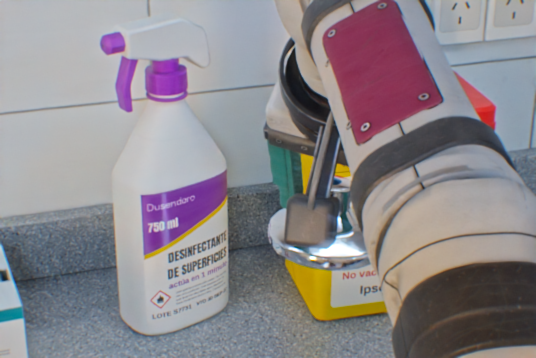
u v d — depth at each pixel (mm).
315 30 440
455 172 326
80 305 968
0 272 945
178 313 920
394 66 388
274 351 903
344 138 386
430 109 361
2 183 982
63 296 982
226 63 999
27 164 982
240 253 1054
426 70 380
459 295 297
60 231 996
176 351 903
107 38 817
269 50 1007
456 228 309
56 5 930
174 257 896
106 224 1007
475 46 1071
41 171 989
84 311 959
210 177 891
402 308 314
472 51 1072
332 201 528
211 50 990
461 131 345
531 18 1066
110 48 817
